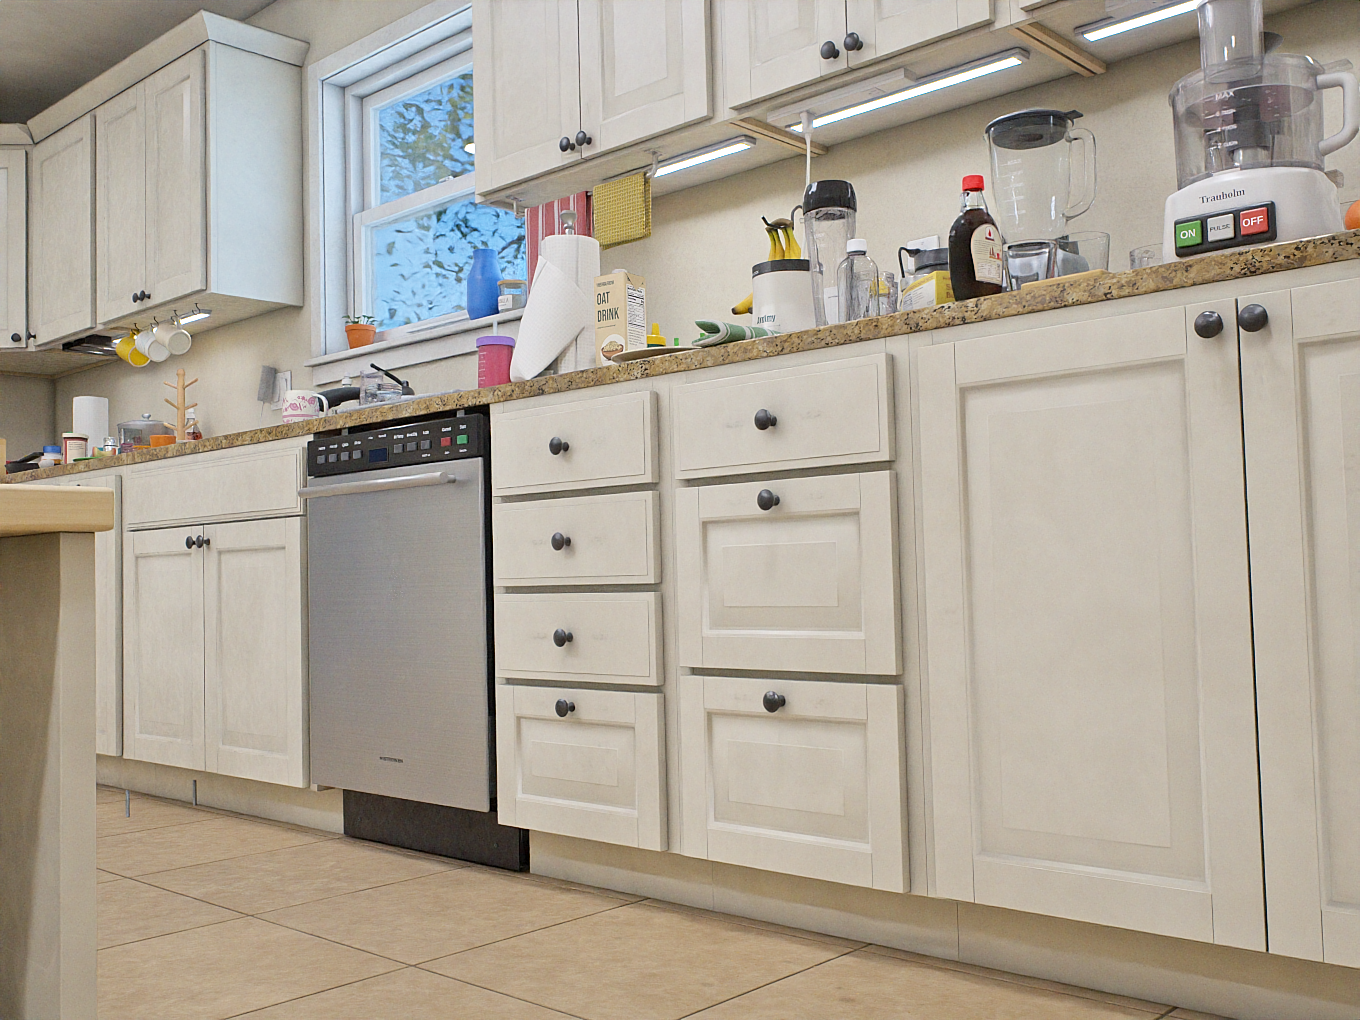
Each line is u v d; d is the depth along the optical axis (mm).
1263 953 1493
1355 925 1410
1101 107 2323
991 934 1810
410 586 2583
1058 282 1695
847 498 1874
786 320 2180
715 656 2038
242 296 3947
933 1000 1683
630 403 2174
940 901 1866
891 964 1841
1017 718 1687
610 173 2871
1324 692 1443
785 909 2055
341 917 2176
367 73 3994
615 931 2048
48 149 4657
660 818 2114
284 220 4065
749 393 2000
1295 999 1540
